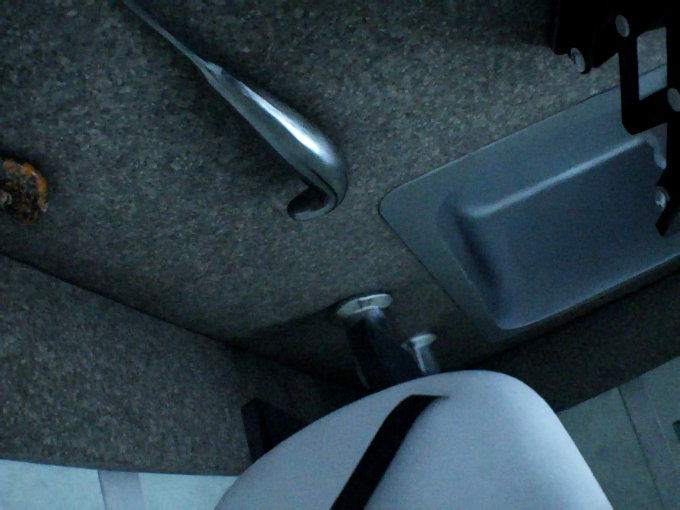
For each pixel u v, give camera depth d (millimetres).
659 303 705
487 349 725
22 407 238
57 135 216
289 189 300
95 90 204
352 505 75
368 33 222
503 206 732
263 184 289
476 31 236
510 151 325
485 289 667
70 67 190
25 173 216
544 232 704
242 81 211
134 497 303
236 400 428
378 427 87
